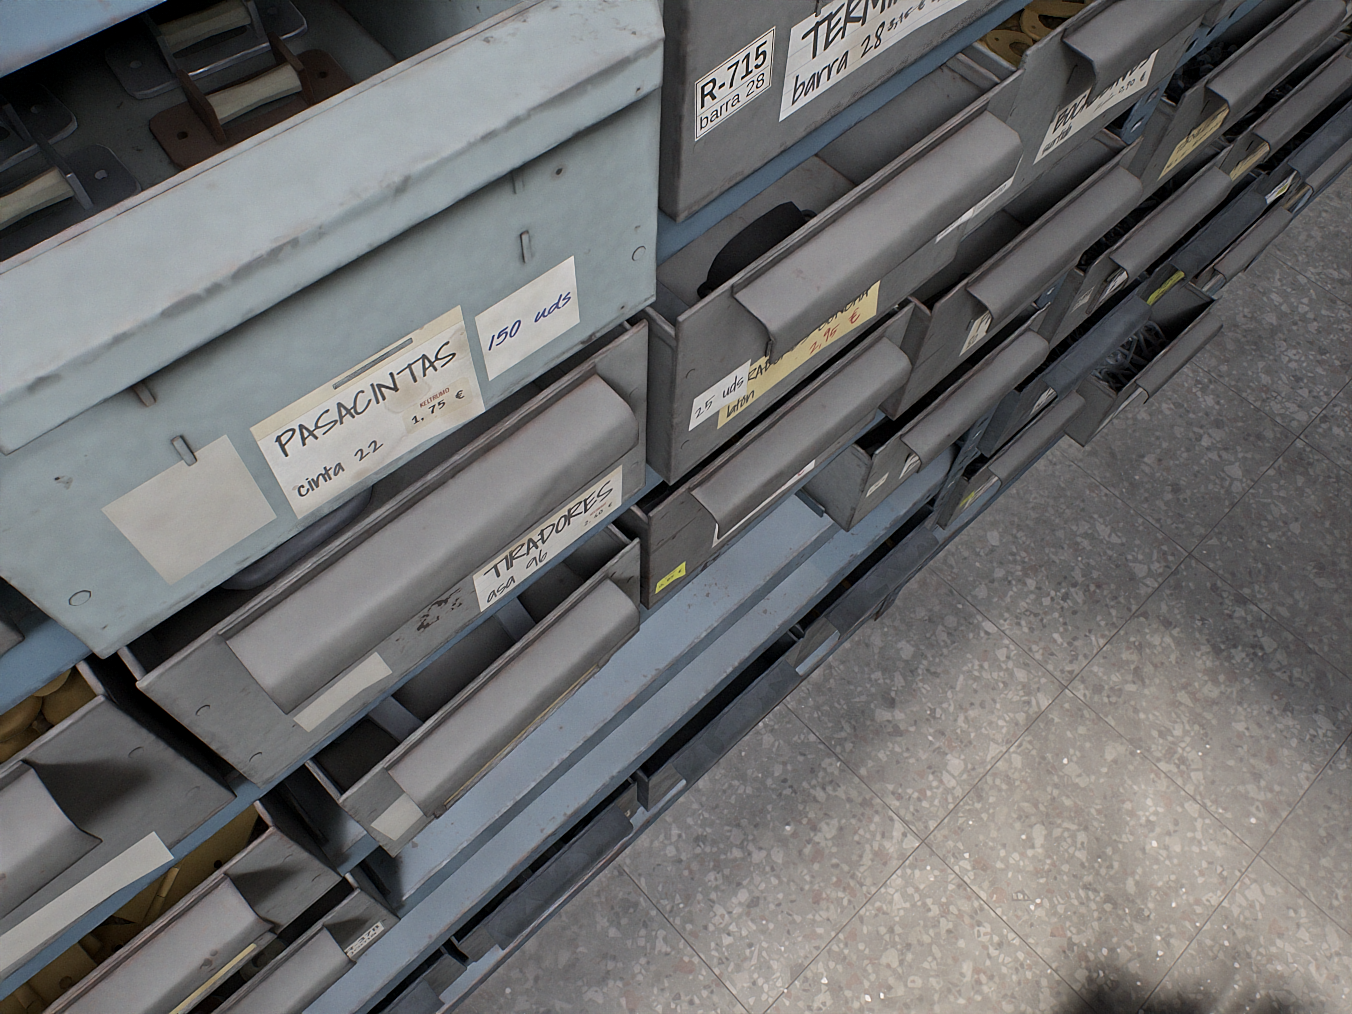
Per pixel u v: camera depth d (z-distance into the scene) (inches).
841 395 24.18
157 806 15.68
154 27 14.80
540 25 8.85
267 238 7.66
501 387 12.77
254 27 15.46
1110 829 53.56
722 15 12.04
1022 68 19.00
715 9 11.88
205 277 7.47
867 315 21.37
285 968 24.42
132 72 15.20
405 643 17.53
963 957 50.48
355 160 8.05
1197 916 51.66
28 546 9.41
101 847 15.33
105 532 9.94
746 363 18.87
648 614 27.91
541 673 20.85
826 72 14.45
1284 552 61.44
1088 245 27.49
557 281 11.96
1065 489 63.08
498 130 8.30
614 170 11.31
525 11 8.93
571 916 50.88
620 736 39.14
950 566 60.42
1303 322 69.70
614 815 39.84
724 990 49.51
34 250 7.55
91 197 14.04
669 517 23.08
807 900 51.52
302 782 24.36
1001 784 54.50
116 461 9.41
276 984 24.26
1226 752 55.64
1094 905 51.77
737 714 41.85
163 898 21.77
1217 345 68.59
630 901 51.28
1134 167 31.48
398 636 17.18
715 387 18.61
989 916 51.40
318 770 20.01
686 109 12.77
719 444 20.72
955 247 22.84
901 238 17.57
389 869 30.07
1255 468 64.15
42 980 20.74
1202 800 54.39
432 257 10.33
